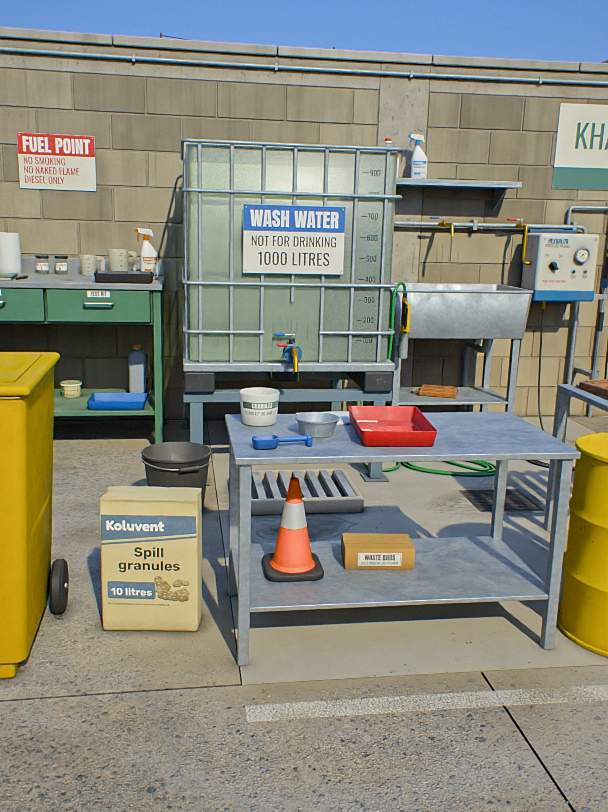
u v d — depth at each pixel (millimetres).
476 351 5270
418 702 2159
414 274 5091
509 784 1860
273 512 3481
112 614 2473
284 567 2469
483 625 2582
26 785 1817
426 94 4853
